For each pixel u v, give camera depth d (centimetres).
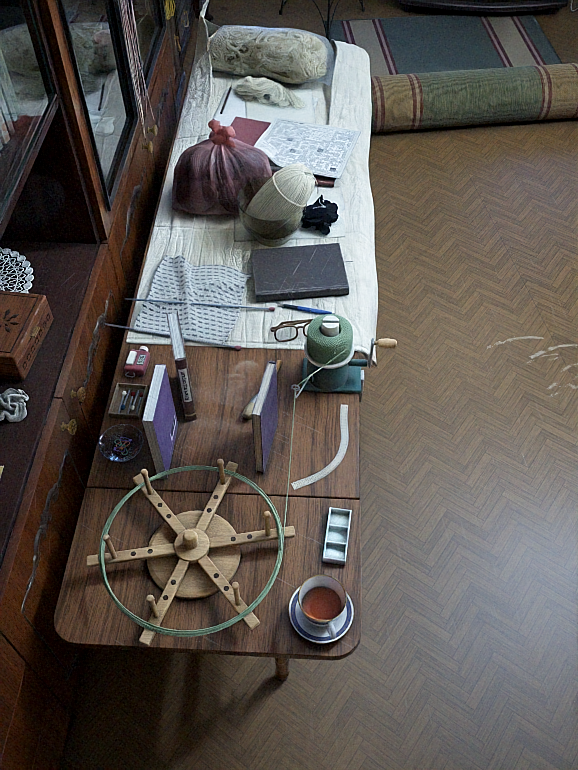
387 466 207.5
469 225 270.5
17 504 130.1
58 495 145.7
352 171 207.9
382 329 239.2
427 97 293.1
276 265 181.5
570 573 187.8
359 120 223.3
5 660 122.7
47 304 152.5
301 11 371.3
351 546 138.5
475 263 258.1
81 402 157.5
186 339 170.2
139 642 124.1
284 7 373.9
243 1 378.0
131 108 193.1
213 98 232.0
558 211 275.2
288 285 177.2
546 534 194.5
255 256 183.5
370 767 160.7
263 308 175.1
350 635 128.3
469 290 250.0
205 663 174.4
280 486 146.4
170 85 237.4
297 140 212.2
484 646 176.6
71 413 151.7
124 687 171.1
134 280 200.1
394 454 209.9
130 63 187.3
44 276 164.9
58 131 148.5
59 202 162.6
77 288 162.5
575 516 197.7
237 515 142.5
